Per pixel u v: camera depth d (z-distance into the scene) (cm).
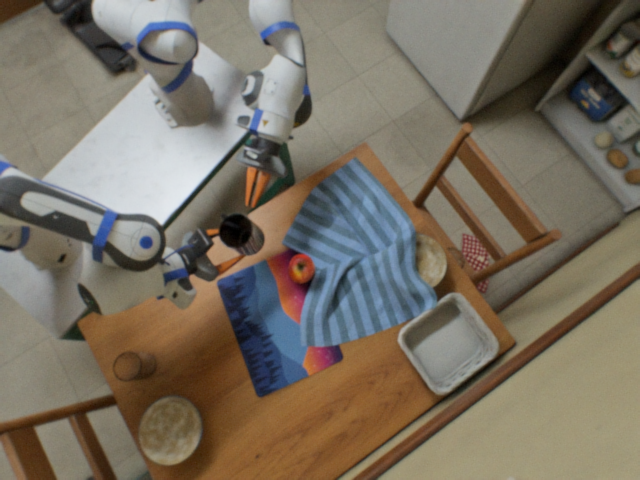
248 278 112.6
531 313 132.7
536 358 88.0
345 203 117.7
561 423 56.0
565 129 200.3
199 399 105.2
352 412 104.3
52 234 110.0
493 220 193.9
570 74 183.6
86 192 125.7
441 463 69.6
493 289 186.0
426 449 80.4
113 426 172.8
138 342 108.7
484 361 101.1
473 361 104.7
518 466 53.0
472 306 110.6
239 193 197.8
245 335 108.9
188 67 112.5
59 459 169.8
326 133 205.3
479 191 197.5
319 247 114.6
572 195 196.8
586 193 197.0
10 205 60.9
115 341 108.8
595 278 120.1
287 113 94.0
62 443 171.3
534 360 87.7
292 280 112.4
